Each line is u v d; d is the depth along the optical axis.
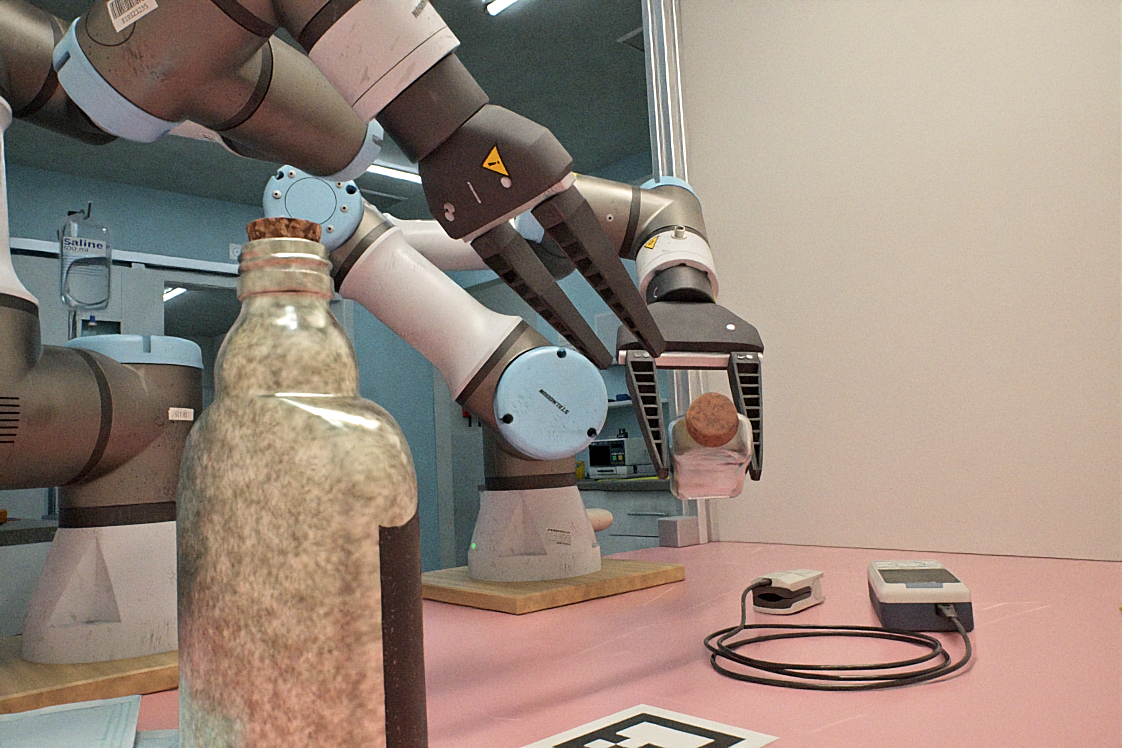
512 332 0.662
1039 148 0.819
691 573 0.829
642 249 0.669
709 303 0.617
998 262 0.845
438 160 0.427
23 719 0.364
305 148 0.489
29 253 3.863
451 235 0.471
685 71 1.171
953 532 0.871
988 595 0.634
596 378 0.652
